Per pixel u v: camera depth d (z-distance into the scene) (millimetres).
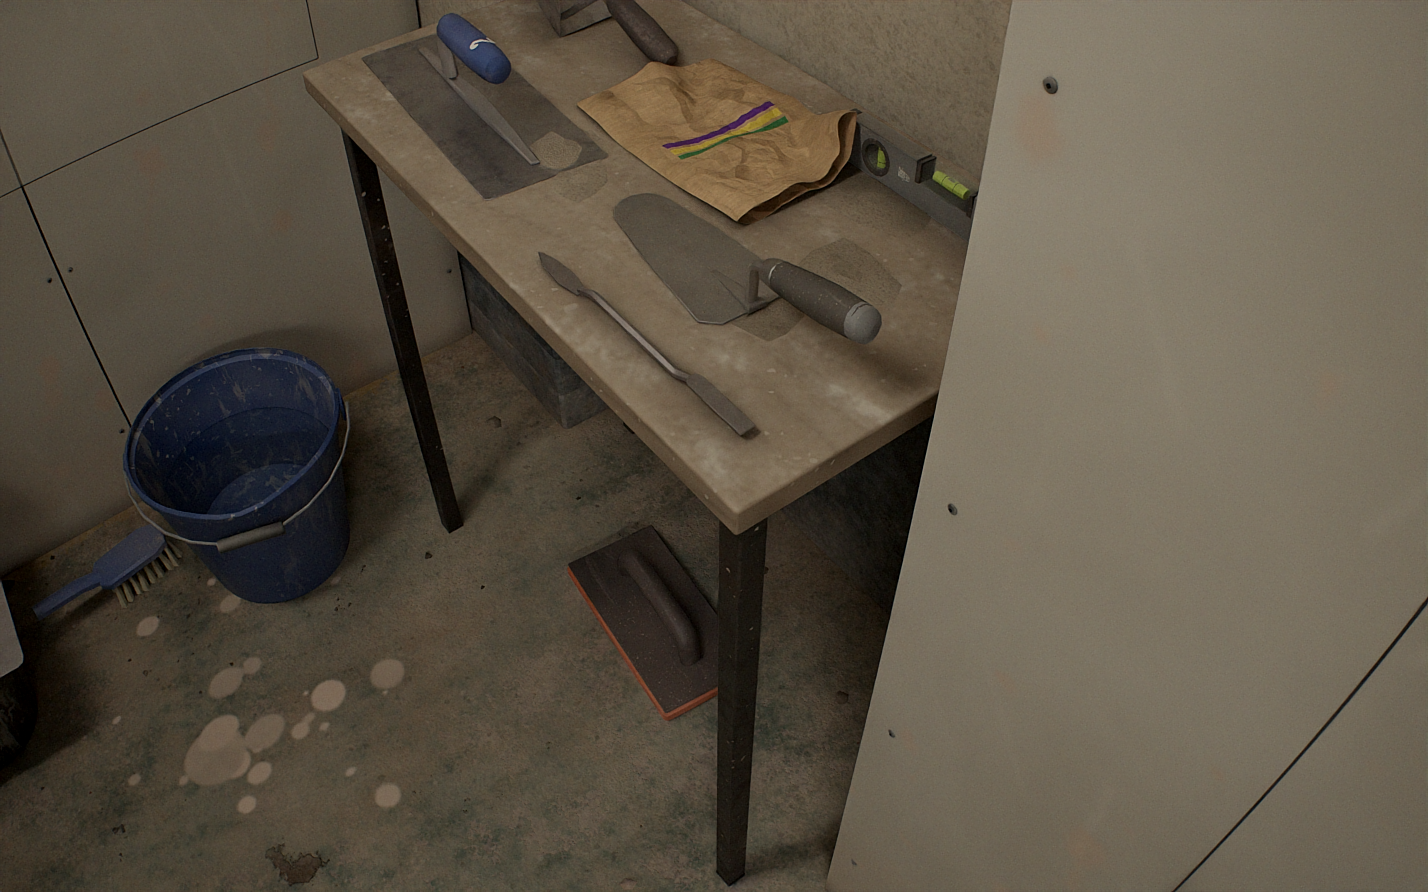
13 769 1305
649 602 1458
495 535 1614
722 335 800
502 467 1703
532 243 870
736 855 1206
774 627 1519
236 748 1359
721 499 700
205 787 1317
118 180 1303
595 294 809
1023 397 592
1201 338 472
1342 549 454
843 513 1508
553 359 1652
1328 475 444
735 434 735
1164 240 464
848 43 1057
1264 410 459
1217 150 418
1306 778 531
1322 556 465
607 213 898
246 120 1383
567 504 1657
